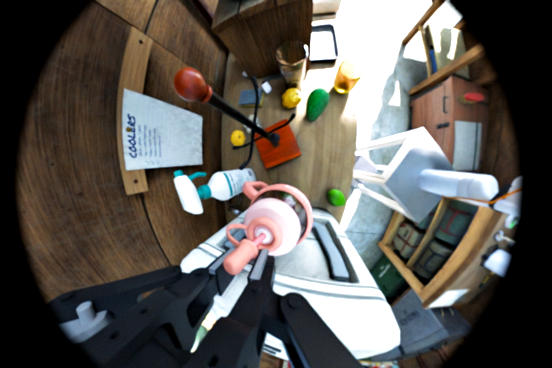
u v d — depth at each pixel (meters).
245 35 0.158
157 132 0.186
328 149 0.318
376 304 0.058
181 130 0.248
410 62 0.404
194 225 0.355
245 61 0.246
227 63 0.356
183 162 0.274
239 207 0.493
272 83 0.324
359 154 0.759
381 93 0.640
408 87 0.501
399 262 0.572
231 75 0.365
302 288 0.096
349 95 0.251
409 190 0.256
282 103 0.307
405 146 0.256
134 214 0.165
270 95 0.338
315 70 0.264
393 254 0.679
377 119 0.725
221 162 0.492
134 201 0.166
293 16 0.110
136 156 0.151
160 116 0.183
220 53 0.312
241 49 0.200
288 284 0.102
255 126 0.104
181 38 0.157
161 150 0.205
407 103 0.553
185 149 0.274
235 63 0.345
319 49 0.232
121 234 0.132
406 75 0.471
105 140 0.100
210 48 0.260
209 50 0.260
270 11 0.102
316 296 0.084
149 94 0.156
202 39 0.215
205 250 0.147
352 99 0.251
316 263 0.149
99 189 0.098
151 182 0.206
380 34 0.424
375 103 0.692
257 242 0.083
